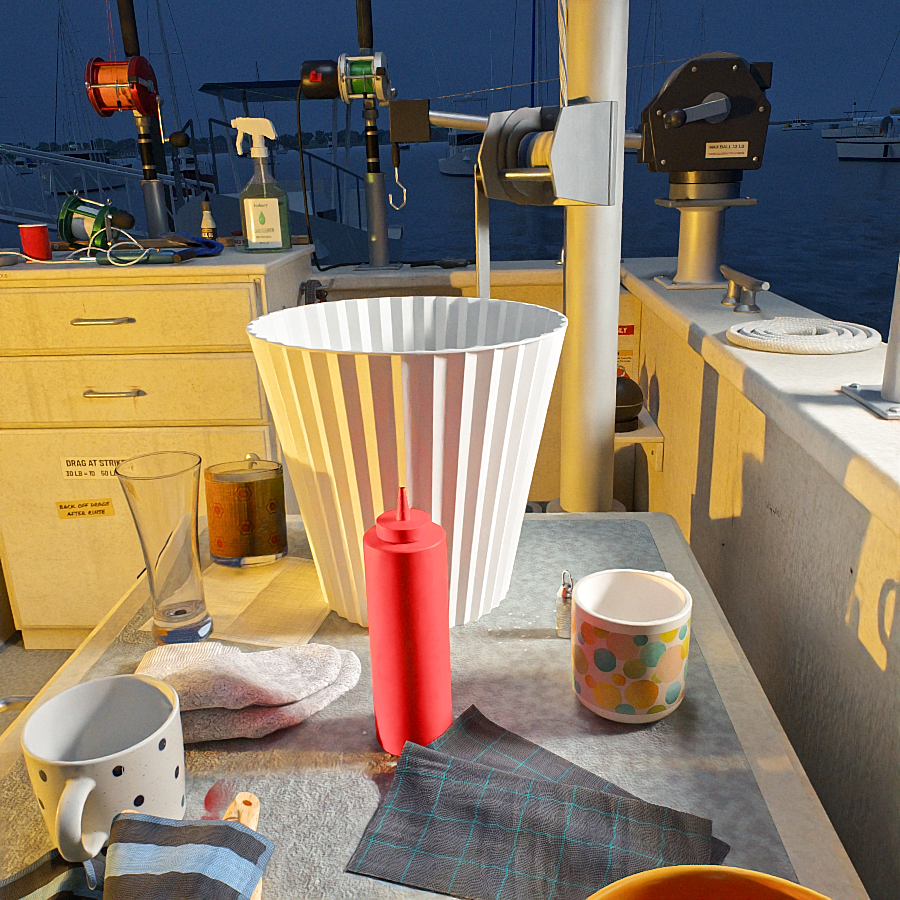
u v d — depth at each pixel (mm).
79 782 474
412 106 1581
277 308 1710
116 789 485
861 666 747
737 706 635
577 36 1024
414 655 560
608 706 606
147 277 1628
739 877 322
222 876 417
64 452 1730
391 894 477
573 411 1169
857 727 757
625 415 1638
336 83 1862
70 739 547
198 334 1638
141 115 2003
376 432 651
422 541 547
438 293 2052
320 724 627
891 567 687
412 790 549
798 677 906
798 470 898
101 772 478
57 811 460
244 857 433
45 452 1732
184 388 1674
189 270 1604
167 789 513
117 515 1769
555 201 1089
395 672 565
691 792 548
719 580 1228
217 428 1702
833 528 806
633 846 497
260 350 685
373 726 623
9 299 1634
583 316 1122
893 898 690
